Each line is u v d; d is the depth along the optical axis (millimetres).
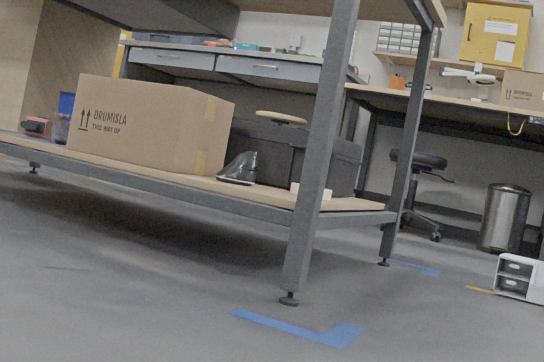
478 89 3548
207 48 3576
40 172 2615
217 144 1461
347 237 2447
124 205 2074
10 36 2013
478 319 1265
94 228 1494
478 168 3529
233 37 2130
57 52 2064
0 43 2036
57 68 2081
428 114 3520
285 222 1113
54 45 2043
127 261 1196
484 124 3413
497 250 2901
